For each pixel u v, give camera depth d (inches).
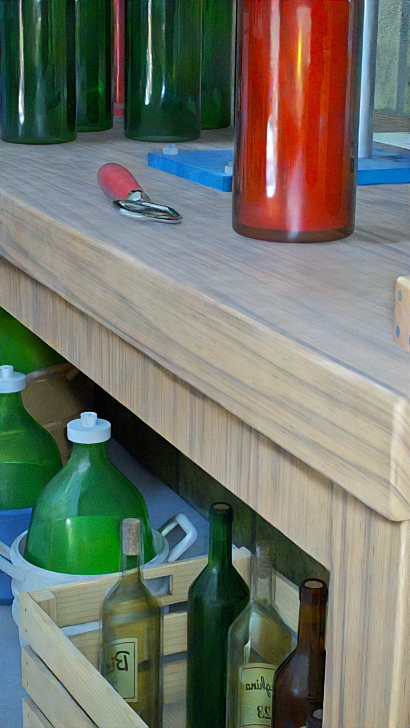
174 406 30.50
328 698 23.52
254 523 82.15
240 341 23.60
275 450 25.86
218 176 37.82
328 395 20.80
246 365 23.47
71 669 54.74
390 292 25.55
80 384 87.28
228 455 27.96
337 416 20.59
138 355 32.33
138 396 32.62
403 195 37.69
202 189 38.16
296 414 21.87
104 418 106.62
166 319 26.74
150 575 62.45
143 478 96.63
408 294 20.92
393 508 19.42
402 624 21.08
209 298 24.89
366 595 21.90
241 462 27.39
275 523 26.18
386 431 19.28
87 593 61.04
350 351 21.34
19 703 65.97
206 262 28.05
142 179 39.95
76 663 54.11
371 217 33.94
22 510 73.55
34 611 58.10
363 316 23.64
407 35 61.22
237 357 23.78
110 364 34.30
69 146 47.89
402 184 39.84
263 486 26.53
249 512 82.68
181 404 30.09
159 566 62.69
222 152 42.90
